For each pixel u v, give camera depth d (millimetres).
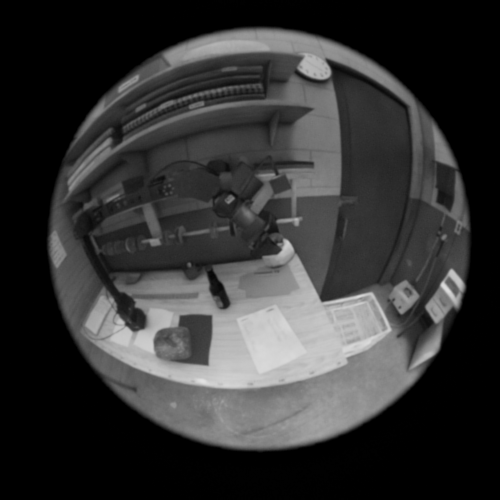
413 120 405
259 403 585
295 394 626
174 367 326
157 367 305
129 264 822
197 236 785
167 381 654
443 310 297
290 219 599
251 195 297
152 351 362
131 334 402
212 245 824
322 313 515
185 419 348
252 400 611
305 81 406
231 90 296
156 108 273
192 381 290
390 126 541
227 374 332
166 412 348
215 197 337
